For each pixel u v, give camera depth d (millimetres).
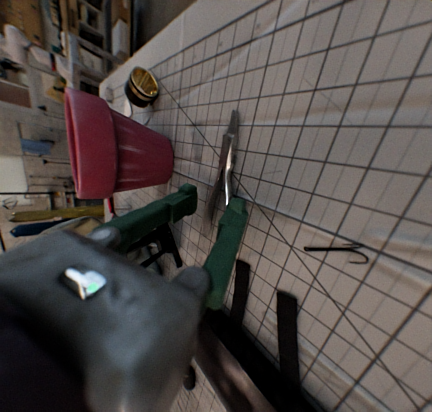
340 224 112
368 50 95
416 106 84
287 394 139
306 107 121
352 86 101
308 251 129
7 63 1703
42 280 53
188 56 214
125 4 2013
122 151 192
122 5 1998
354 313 111
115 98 470
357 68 99
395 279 96
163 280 60
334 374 124
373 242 101
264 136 147
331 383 126
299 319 139
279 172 140
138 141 209
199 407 280
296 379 141
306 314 135
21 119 3662
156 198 328
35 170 4088
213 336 178
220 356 168
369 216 101
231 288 196
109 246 86
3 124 3515
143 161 218
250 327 180
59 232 73
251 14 145
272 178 145
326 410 130
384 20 89
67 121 226
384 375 103
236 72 162
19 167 3913
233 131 162
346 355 117
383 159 95
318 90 114
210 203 196
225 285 77
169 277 319
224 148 170
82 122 157
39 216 2243
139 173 222
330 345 124
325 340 126
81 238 72
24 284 51
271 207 148
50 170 4280
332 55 107
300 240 133
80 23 3524
